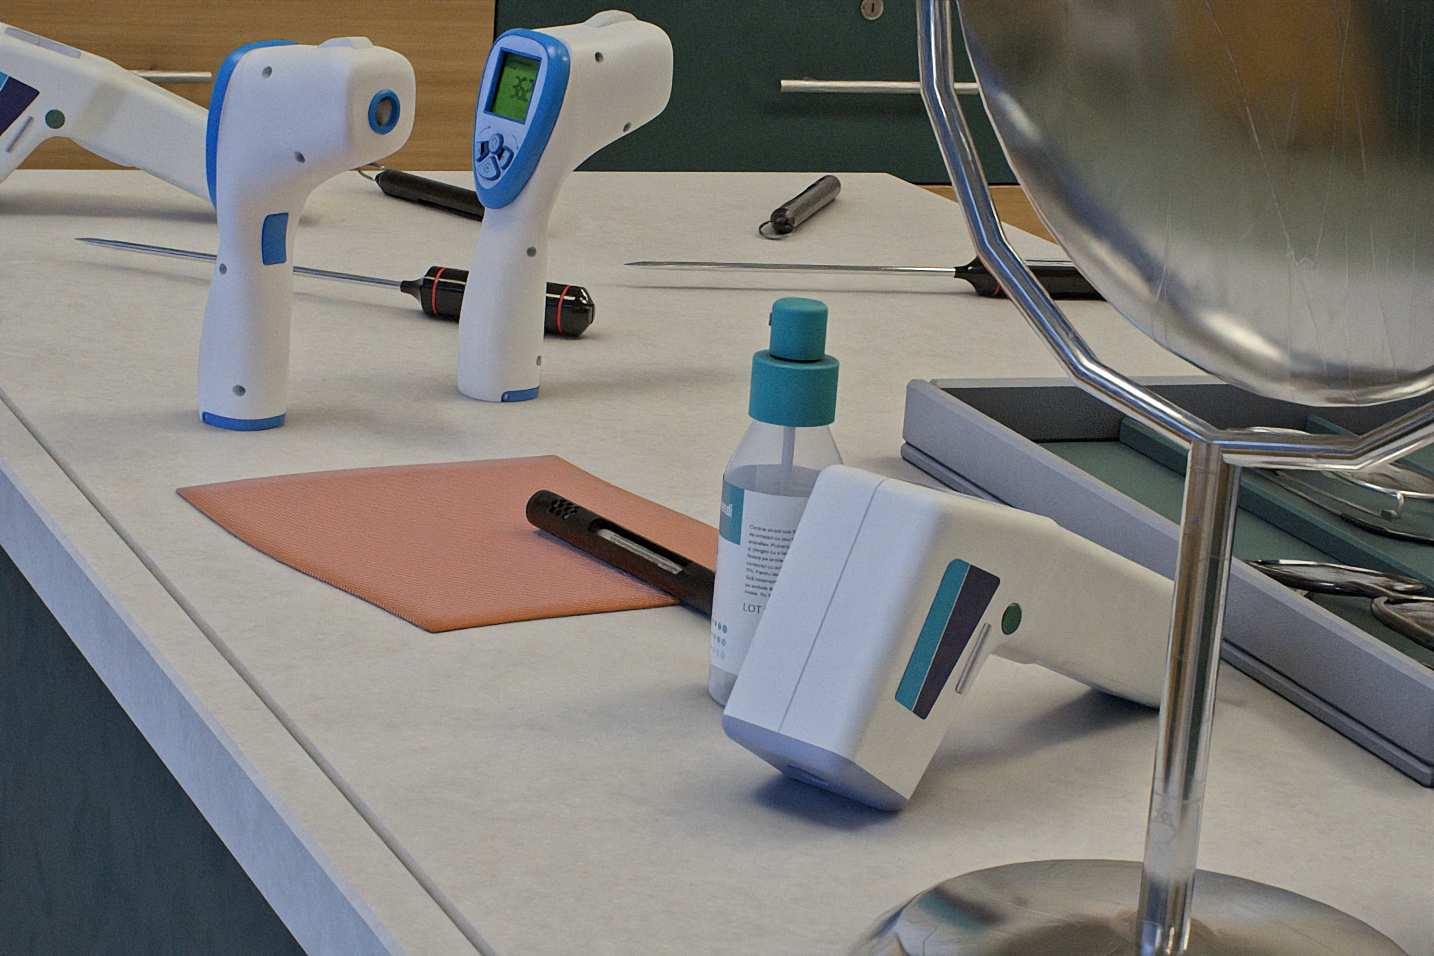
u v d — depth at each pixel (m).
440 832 0.868
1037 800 0.925
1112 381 0.781
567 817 0.885
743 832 0.884
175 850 1.008
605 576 1.095
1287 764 0.969
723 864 0.861
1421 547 1.186
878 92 3.504
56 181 1.694
